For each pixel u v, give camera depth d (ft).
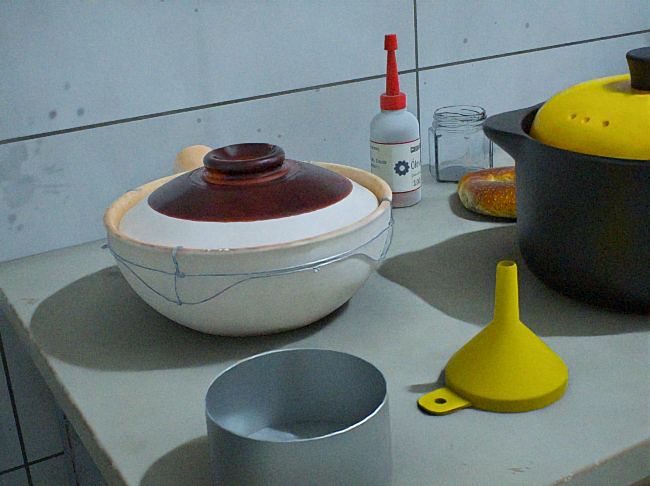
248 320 1.890
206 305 1.860
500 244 2.410
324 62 2.886
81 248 2.593
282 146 2.893
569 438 1.541
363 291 2.179
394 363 1.832
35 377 2.689
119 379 1.843
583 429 1.564
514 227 2.525
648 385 1.686
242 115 2.794
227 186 1.965
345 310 2.085
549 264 2.032
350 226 1.867
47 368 1.937
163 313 1.977
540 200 2.002
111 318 2.126
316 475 1.338
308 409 1.628
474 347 1.697
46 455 2.775
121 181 2.658
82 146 2.572
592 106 1.958
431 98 3.132
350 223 1.935
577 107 1.982
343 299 1.985
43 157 2.525
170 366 1.882
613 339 1.866
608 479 1.494
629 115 1.883
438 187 2.915
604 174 1.840
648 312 1.931
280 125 2.869
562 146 1.951
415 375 1.780
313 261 1.834
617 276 1.908
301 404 1.625
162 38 2.602
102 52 2.528
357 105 2.991
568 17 3.342
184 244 1.860
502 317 1.670
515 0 3.198
